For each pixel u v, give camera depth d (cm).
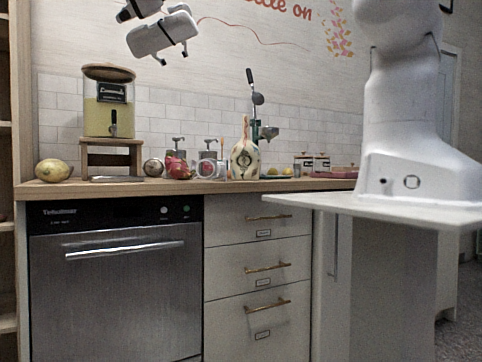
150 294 89.1
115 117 95.8
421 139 46.3
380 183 47.4
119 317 85.1
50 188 72.9
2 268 115.8
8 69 113.9
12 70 88.8
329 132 196.3
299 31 181.8
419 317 49.9
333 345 122.5
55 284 77.2
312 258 120.6
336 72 197.9
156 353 90.8
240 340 105.7
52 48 122.0
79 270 79.7
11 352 118.4
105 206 81.7
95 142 97.9
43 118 121.0
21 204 73.6
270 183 104.0
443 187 41.9
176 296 93.0
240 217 103.5
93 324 82.0
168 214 90.2
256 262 107.5
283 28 176.0
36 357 75.9
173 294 92.5
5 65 113.4
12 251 117.1
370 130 51.3
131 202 84.9
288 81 179.6
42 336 76.3
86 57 128.0
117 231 83.9
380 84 49.4
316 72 189.7
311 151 189.7
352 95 206.0
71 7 124.5
